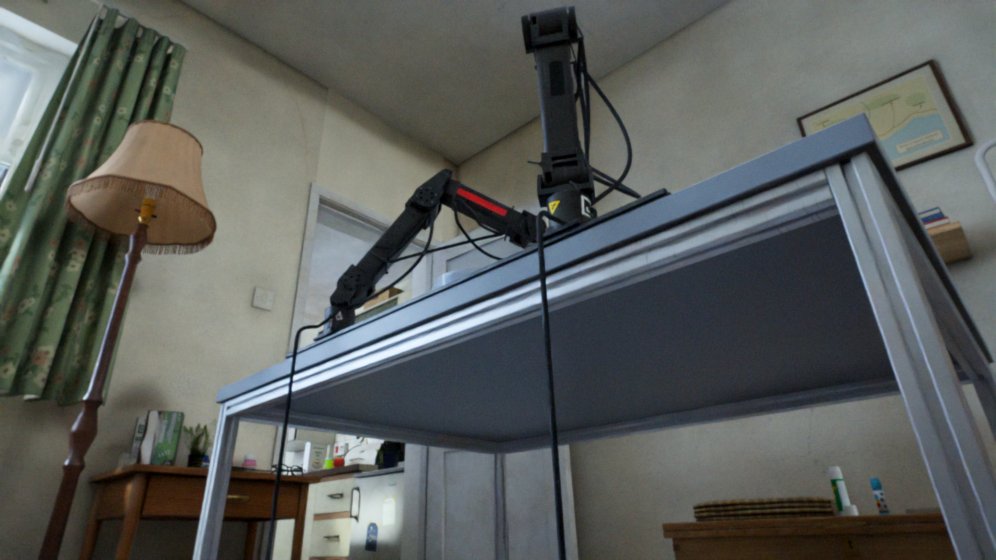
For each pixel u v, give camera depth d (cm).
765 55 241.5
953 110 185.7
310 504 374.8
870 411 177.5
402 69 299.0
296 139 282.6
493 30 277.3
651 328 94.3
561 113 84.6
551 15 88.2
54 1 217.3
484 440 191.5
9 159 199.4
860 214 51.4
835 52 220.7
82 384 172.1
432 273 330.9
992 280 166.8
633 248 66.6
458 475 265.4
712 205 60.2
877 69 207.8
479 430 174.8
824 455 182.4
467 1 262.2
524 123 339.0
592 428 172.0
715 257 71.1
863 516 132.1
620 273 66.8
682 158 254.5
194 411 208.1
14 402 171.6
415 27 274.9
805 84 225.2
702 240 60.7
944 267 75.9
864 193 51.0
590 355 107.3
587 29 277.7
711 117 250.6
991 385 112.1
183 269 221.4
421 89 312.3
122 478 166.0
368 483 326.1
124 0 238.5
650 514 215.3
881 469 171.2
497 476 192.1
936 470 41.8
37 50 217.3
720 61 256.4
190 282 221.8
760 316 90.1
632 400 141.6
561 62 86.5
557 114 84.7
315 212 275.5
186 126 241.2
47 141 183.3
